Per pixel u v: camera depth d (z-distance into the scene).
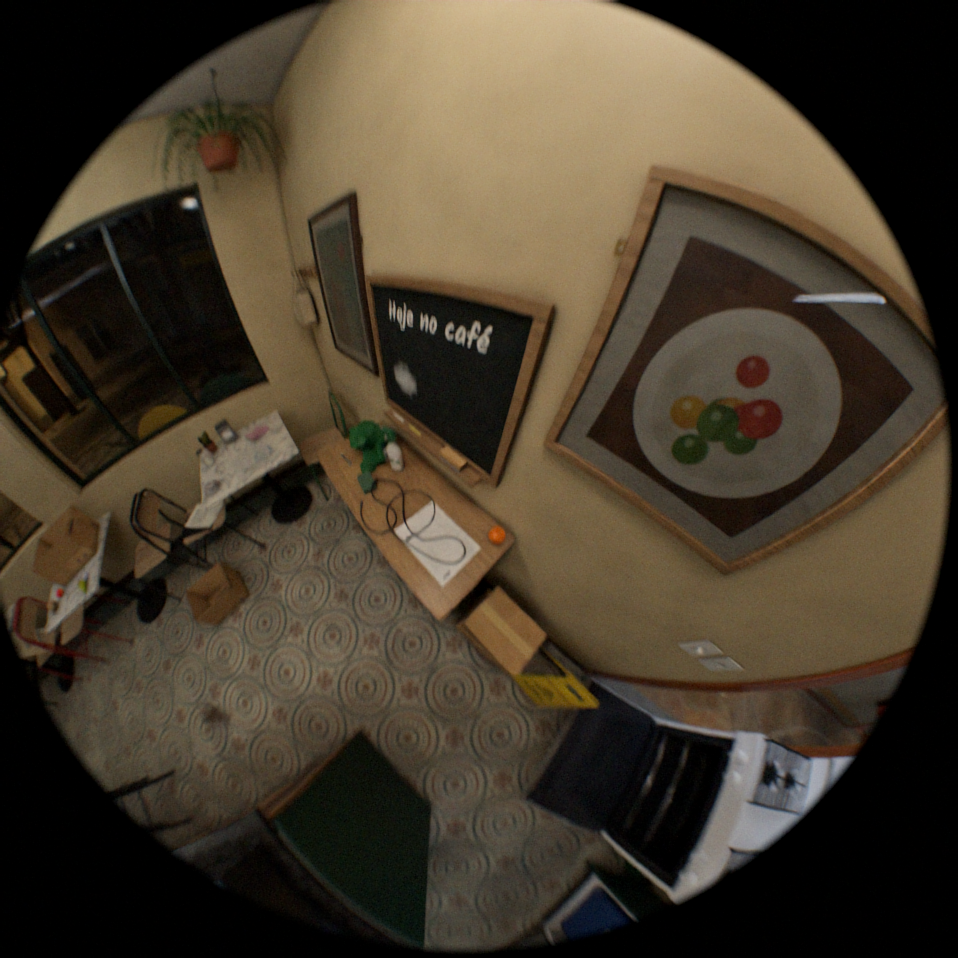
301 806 0.250
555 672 1.138
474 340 0.486
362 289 0.676
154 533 0.761
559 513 0.608
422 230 0.406
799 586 0.185
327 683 0.976
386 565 1.540
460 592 0.700
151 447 0.896
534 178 0.219
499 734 0.891
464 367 0.557
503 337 0.430
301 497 1.799
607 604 0.649
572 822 0.416
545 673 1.135
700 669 0.437
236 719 0.675
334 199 0.509
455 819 0.539
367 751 0.715
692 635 0.425
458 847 0.414
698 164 0.090
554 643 1.208
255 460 1.164
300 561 1.459
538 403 0.474
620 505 0.447
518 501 0.722
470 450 0.744
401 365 0.771
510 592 1.266
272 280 1.027
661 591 0.457
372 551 1.598
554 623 1.055
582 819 0.420
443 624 1.314
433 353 0.612
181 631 0.886
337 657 1.090
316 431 1.989
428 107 0.191
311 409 1.824
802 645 0.175
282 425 1.413
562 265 0.286
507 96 0.135
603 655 0.855
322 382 1.761
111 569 0.763
